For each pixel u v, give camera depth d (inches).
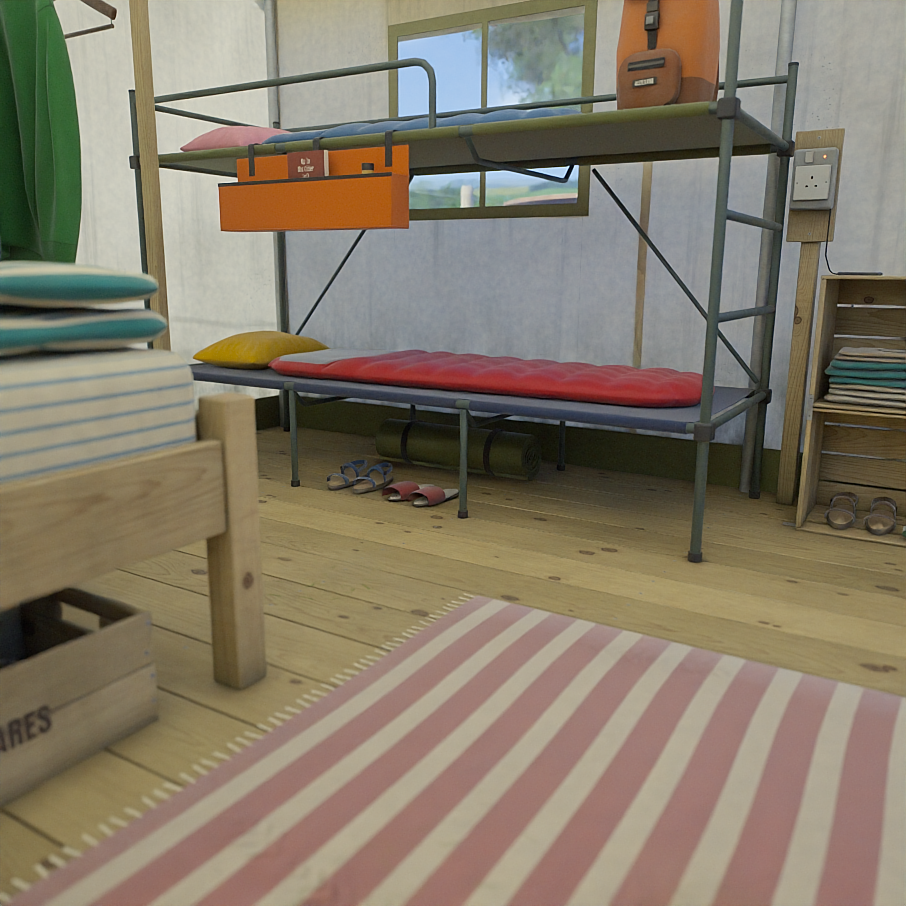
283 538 78.83
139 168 101.60
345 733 45.37
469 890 33.99
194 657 54.54
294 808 39.00
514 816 38.61
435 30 108.99
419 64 78.81
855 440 87.68
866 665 54.27
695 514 72.45
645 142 84.28
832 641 57.78
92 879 34.35
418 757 43.19
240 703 48.82
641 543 78.28
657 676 52.11
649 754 43.66
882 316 84.23
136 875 34.60
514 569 71.15
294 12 120.52
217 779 41.17
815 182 82.13
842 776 41.88
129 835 37.04
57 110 75.77
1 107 79.74
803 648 56.66
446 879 34.59
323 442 122.69
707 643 57.29
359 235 116.63
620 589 66.87
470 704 48.50
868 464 87.44
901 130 83.79
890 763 43.02
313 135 91.98
